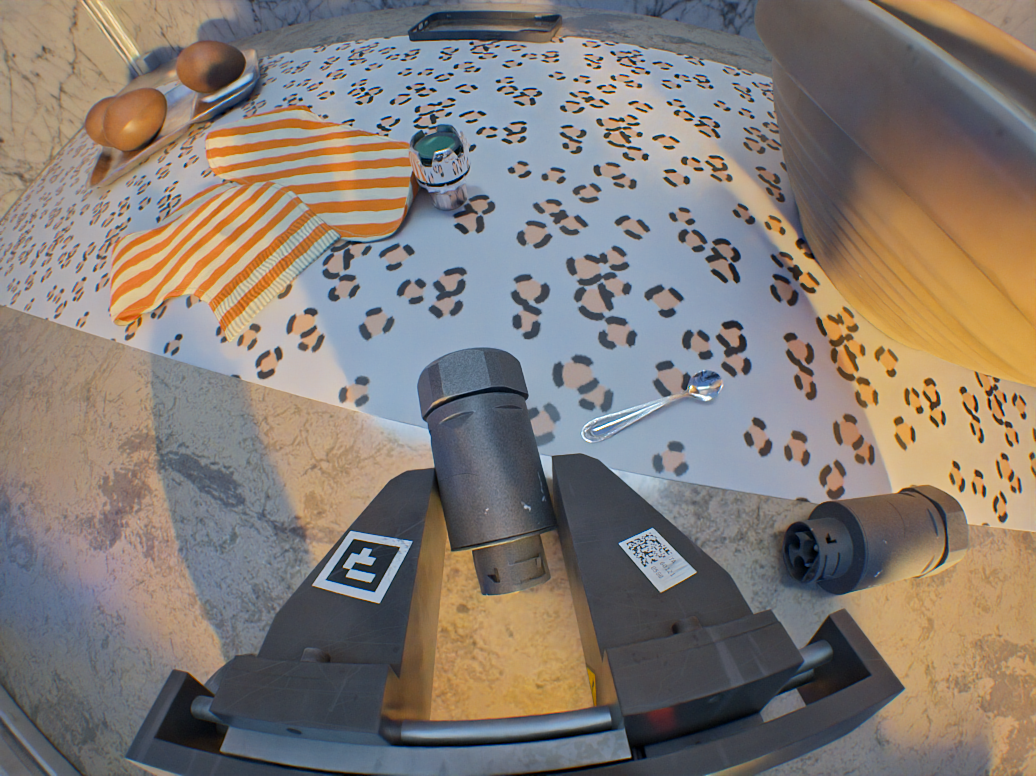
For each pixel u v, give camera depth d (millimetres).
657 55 272
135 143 253
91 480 146
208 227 201
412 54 284
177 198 227
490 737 53
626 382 156
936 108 55
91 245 221
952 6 107
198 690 54
